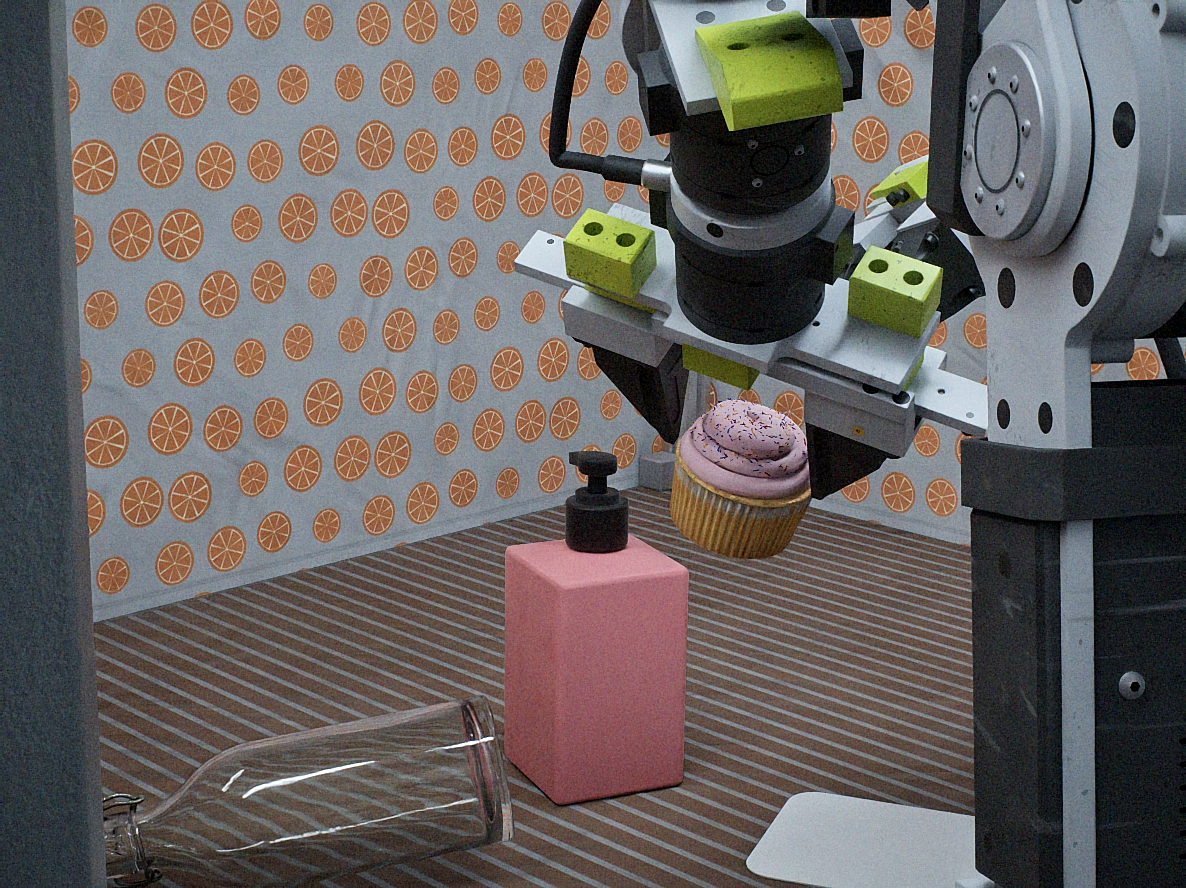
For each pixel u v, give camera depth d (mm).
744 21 667
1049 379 416
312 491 1464
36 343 63
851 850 1016
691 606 1401
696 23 673
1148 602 418
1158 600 419
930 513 1577
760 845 1020
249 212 1379
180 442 1372
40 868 66
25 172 62
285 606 1387
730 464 812
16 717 65
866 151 1564
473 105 1508
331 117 1415
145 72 1300
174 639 1317
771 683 1254
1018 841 428
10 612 64
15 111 61
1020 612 423
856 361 739
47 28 61
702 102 650
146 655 1286
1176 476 415
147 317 1335
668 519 1618
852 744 1158
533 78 1548
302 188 1408
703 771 1116
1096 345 416
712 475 815
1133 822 420
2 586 64
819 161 691
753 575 1474
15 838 66
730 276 720
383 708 1202
